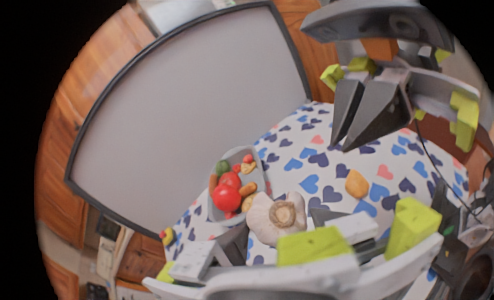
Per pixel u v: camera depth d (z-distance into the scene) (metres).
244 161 0.548
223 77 0.404
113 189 0.316
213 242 0.070
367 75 0.064
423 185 0.258
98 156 0.213
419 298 0.131
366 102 0.065
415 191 0.267
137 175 0.385
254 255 0.381
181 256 0.062
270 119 0.657
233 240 0.091
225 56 0.346
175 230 0.586
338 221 0.061
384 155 0.367
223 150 0.602
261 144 0.650
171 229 0.561
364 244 0.052
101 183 0.259
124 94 0.193
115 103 0.183
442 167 0.231
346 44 1.445
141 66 0.174
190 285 0.050
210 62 0.332
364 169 0.378
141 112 0.284
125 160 0.320
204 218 0.546
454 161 0.199
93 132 0.156
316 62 0.704
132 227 0.427
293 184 0.457
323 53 0.668
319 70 0.764
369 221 0.053
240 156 0.584
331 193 0.387
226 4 0.165
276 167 0.528
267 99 0.579
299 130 0.598
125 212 0.393
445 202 0.164
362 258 0.053
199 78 0.353
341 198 0.367
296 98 0.666
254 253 0.384
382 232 0.272
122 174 0.330
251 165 0.558
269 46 0.396
